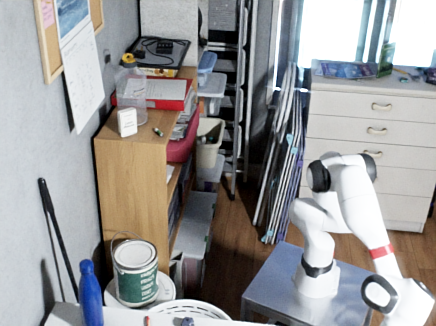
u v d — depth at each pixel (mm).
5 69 1452
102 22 2161
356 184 1601
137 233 2364
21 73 1545
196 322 1818
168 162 2612
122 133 2163
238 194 3766
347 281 2247
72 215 2048
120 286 2209
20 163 1584
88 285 1667
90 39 2023
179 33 2740
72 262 2089
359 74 3117
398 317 1452
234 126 3393
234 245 3314
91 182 2237
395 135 3118
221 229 3440
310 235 2041
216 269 3134
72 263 2090
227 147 3699
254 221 3455
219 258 3213
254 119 3699
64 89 1869
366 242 1639
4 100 1460
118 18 2424
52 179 1829
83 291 1674
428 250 3320
